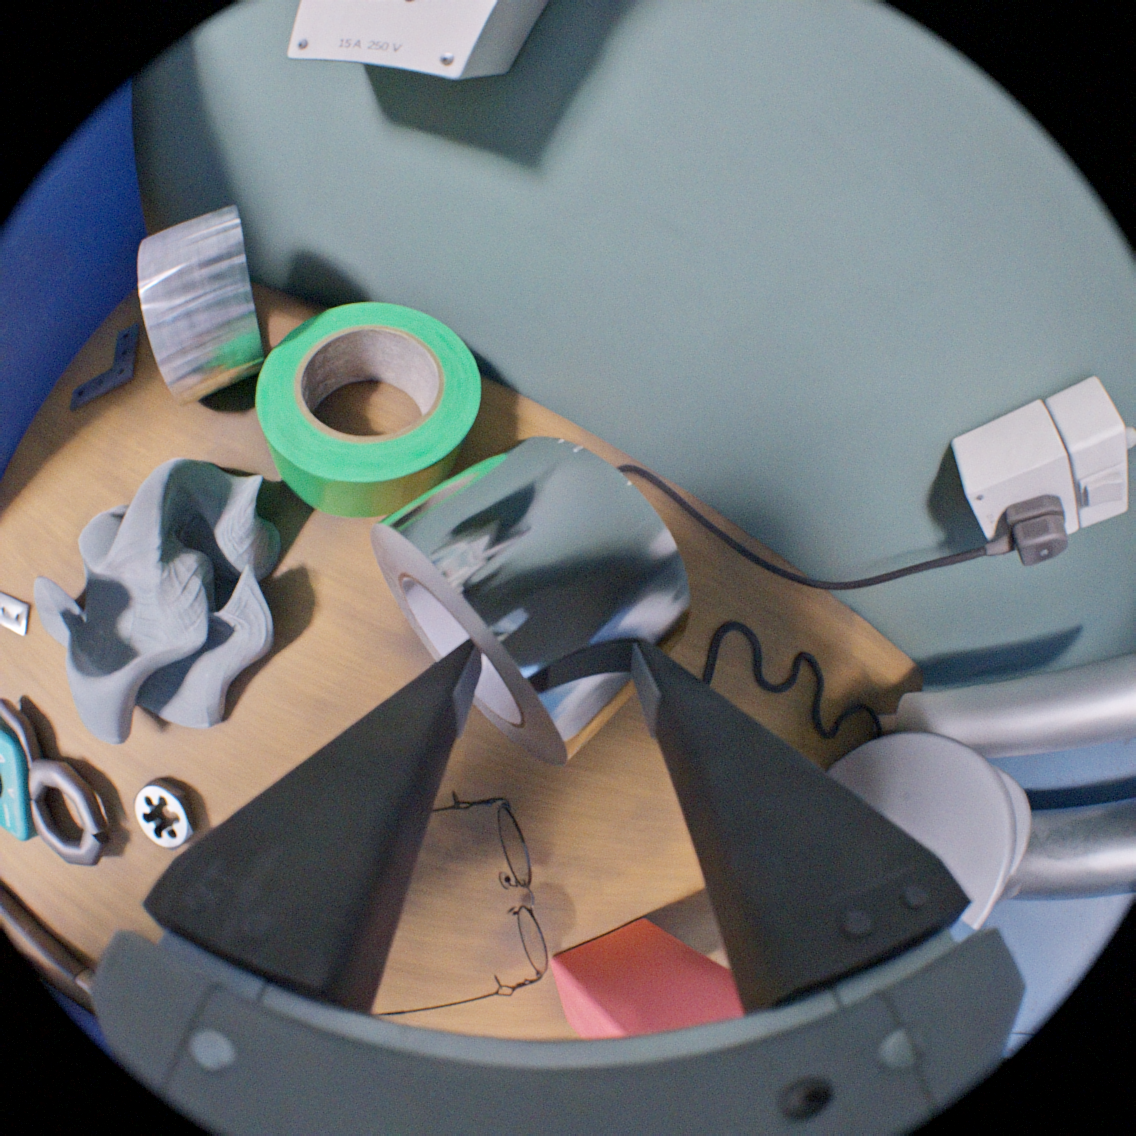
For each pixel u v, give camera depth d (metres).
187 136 0.087
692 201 0.141
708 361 0.230
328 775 0.070
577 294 0.213
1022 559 0.155
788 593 0.372
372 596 0.222
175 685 0.153
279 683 0.189
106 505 0.154
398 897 0.056
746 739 0.085
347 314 0.198
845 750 0.371
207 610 0.152
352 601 0.216
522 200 0.162
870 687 0.416
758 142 0.101
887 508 0.278
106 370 0.157
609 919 0.228
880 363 0.178
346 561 0.220
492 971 0.188
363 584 0.221
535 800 0.232
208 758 0.160
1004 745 0.235
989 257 0.085
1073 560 0.194
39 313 0.080
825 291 0.157
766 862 0.051
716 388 0.247
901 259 0.119
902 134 0.062
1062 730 0.173
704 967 0.165
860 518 0.302
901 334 0.155
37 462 0.123
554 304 0.224
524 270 0.205
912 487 0.246
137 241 0.137
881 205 0.100
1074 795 0.250
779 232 0.139
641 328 0.224
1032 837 0.245
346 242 0.197
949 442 0.196
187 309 0.119
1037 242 0.057
